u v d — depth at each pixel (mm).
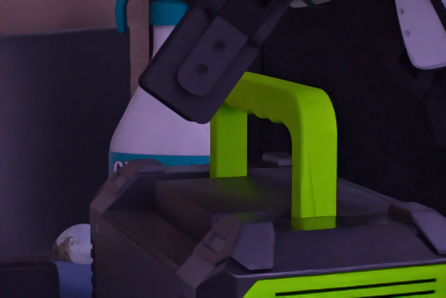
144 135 1095
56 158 1162
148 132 1094
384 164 1191
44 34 1135
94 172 1212
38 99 1134
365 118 1196
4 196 1104
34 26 1155
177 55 540
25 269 750
